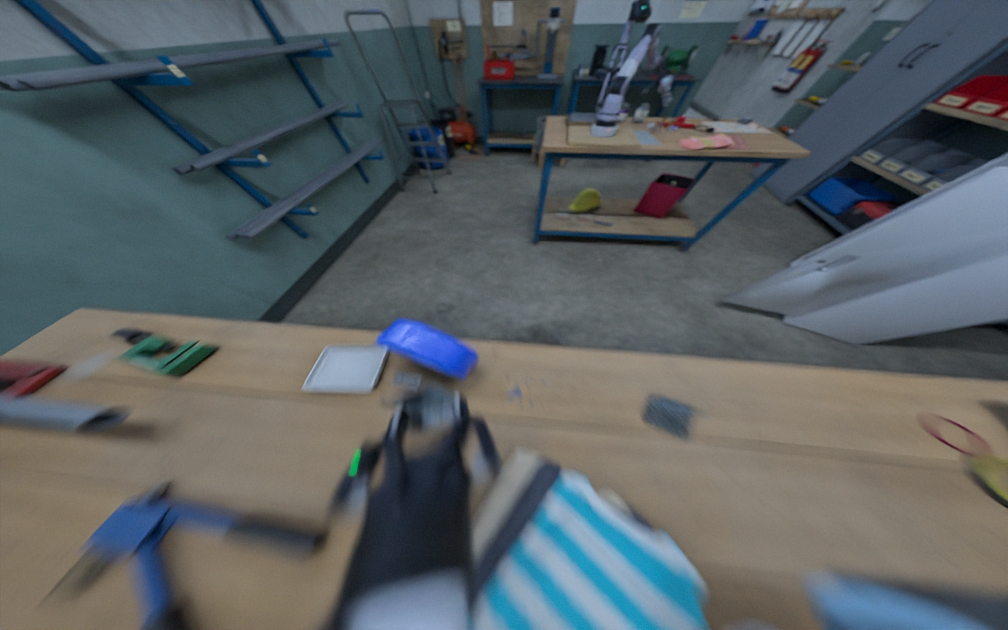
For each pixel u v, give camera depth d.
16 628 0.225
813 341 1.335
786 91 2.762
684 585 0.226
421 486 0.164
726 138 1.120
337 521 0.271
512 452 0.311
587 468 0.299
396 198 2.430
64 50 0.708
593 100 2.800
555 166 2.896
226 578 0.243
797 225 2.053
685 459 0.304
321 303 1.550
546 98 2.824
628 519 0.262
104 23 0.765
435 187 2.576
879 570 0.242
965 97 1.380
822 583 0.237
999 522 0.264
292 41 1.317
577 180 2.648
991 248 0.785
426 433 0.326
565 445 0.315
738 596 0.232
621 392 0.358
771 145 1.158
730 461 0.302
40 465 0.307
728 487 0.286
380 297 1.577
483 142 3.369
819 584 0.237
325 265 1.733
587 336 1.371
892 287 1.013
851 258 0.966
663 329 1.396
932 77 1.501
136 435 0.328
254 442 0.321
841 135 1.919
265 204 1.272
